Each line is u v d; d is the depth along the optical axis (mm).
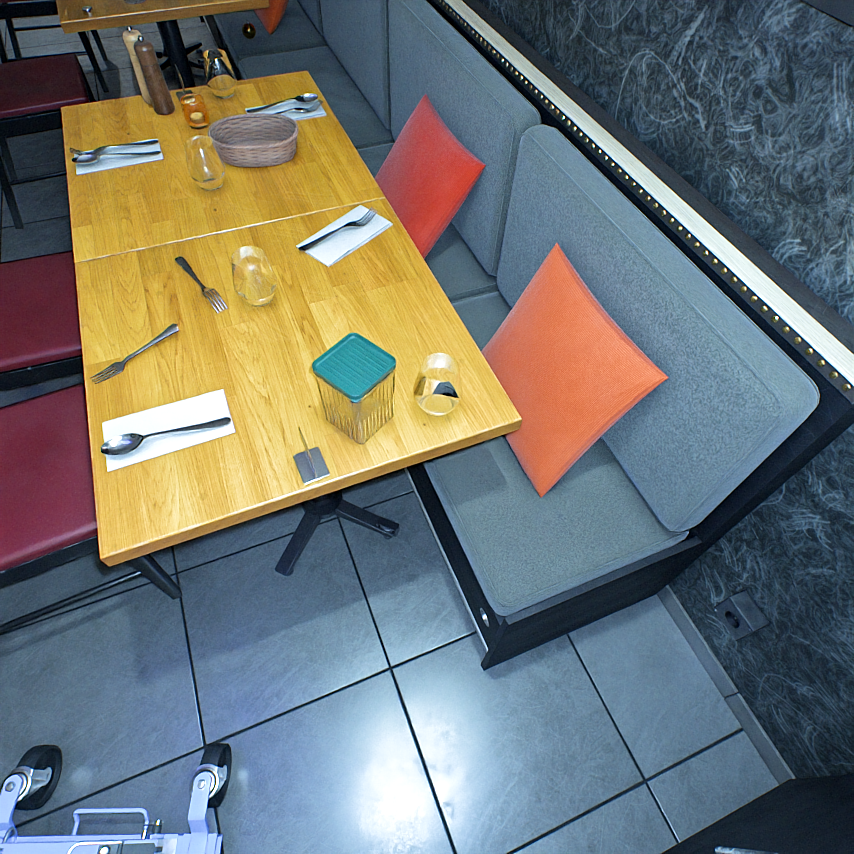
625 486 1237
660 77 1038
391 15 1678
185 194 1323
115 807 1258
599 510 1204
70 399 1324
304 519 1598
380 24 1783
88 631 1472
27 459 1236
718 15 895
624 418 1173
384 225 1271
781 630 1172
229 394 990
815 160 822
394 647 1471
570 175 1121
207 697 1391
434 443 944
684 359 955
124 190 1326
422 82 1614
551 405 1137
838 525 969
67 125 1483
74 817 1163
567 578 1131
